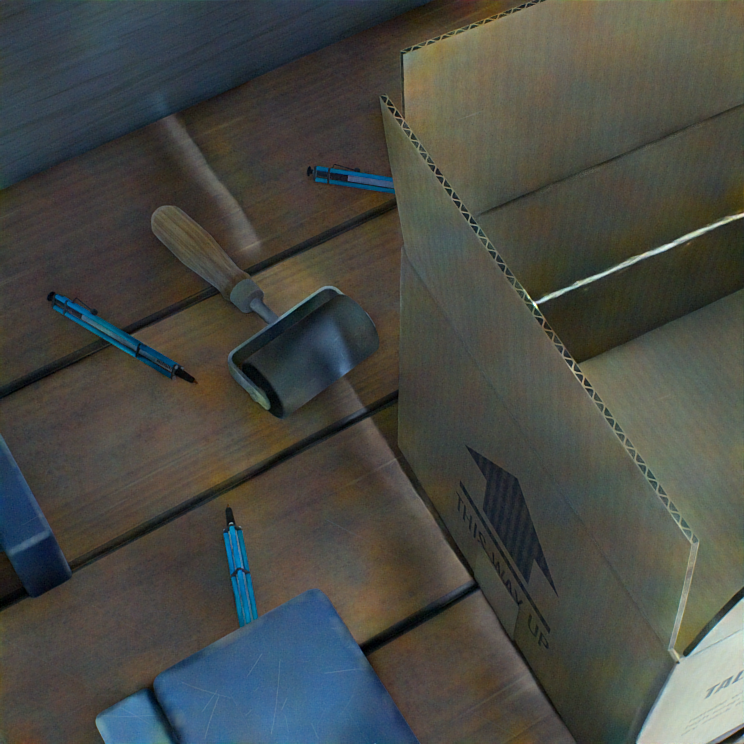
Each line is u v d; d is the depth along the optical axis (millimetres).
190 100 1104
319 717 668
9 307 995
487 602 870
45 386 959
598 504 608
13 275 1010
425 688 840
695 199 851
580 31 677
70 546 893
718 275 955
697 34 722
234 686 677
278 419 943
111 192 1051
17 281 1007
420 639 857
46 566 848
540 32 664
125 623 864
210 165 1065
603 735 761
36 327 985
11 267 1014
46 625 864
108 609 869
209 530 898
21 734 827
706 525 893
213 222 1035
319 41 1134
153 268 1012
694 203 854
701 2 705
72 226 1034
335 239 1026
